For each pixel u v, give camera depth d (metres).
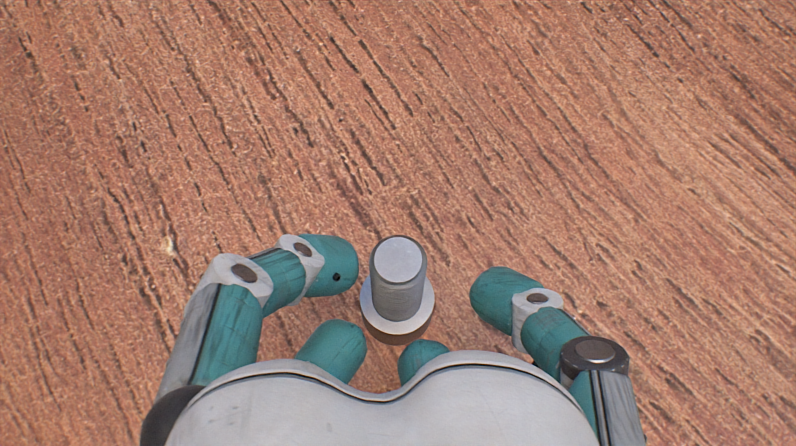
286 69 0.329
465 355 0.108
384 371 0.270
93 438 0.258
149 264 0.287
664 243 0.293
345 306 0.280
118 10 0.343
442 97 0.323
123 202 0.299
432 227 0.295
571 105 0.321
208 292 0.157
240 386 0.104
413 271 0.218
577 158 0.310
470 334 0.276
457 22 0.341
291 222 0.296
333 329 0.226
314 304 0.281
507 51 0.334
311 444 0.095
